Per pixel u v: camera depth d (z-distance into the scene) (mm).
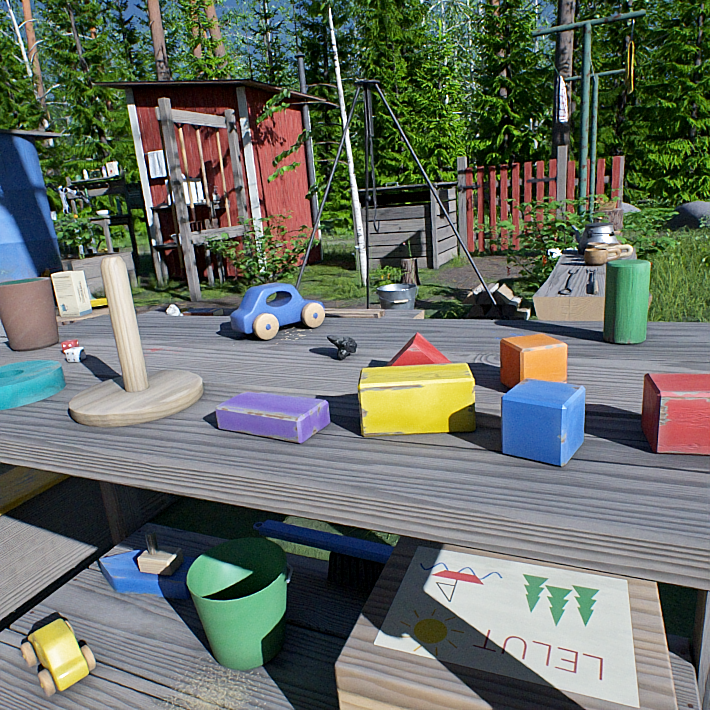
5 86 16317
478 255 6645
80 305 1973
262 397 442
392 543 1321
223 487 376
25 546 1181
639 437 367
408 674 533
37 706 716
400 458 366
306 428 401
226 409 427
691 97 9150
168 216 6488
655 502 294
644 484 311
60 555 1259
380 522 331
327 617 826
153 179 6422
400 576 670
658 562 271
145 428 454
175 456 397
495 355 569
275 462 375
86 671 740
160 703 705
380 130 17150
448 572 669
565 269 2168
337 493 338
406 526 325
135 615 864
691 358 512
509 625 581
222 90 5751
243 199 5558
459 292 4415
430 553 707
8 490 1172
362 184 16458
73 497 1285
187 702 703
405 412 393
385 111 15258
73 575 1293
